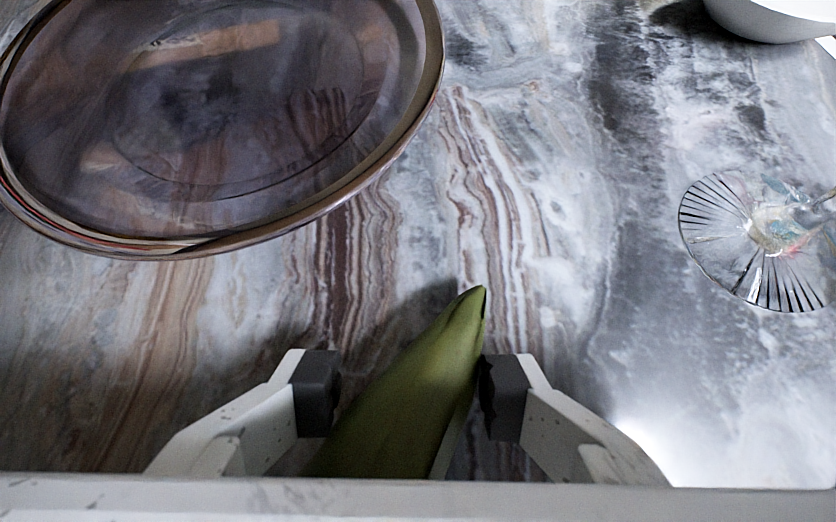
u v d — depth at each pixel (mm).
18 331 123
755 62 162
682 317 117
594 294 121
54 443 108
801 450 101
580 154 145
